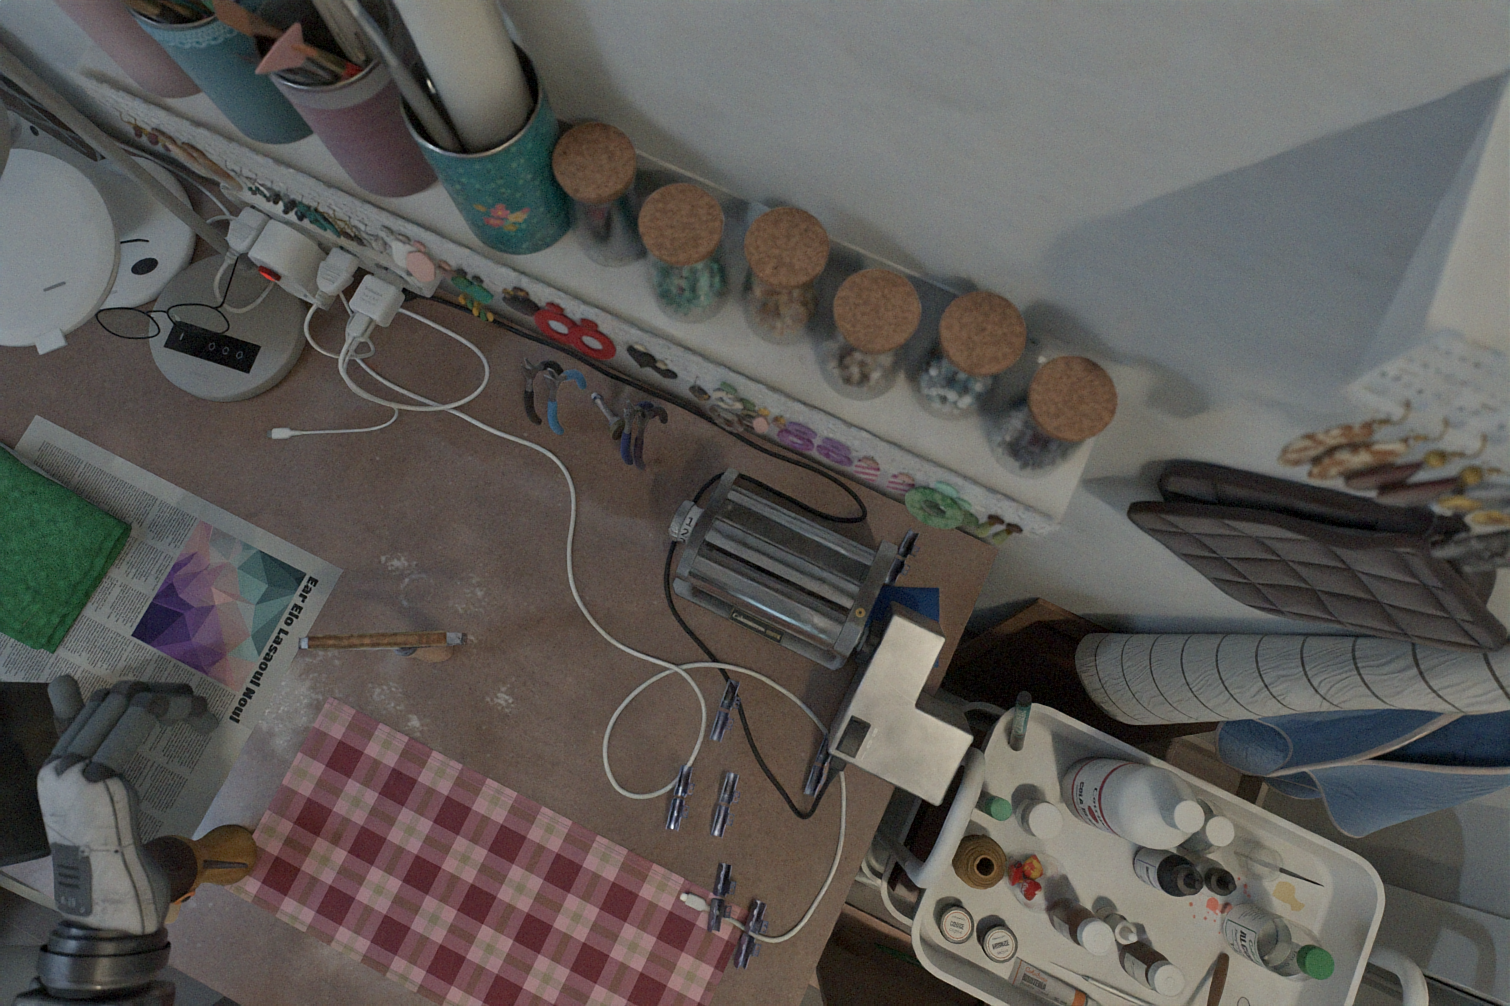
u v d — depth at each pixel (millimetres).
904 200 502
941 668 997
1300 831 990
